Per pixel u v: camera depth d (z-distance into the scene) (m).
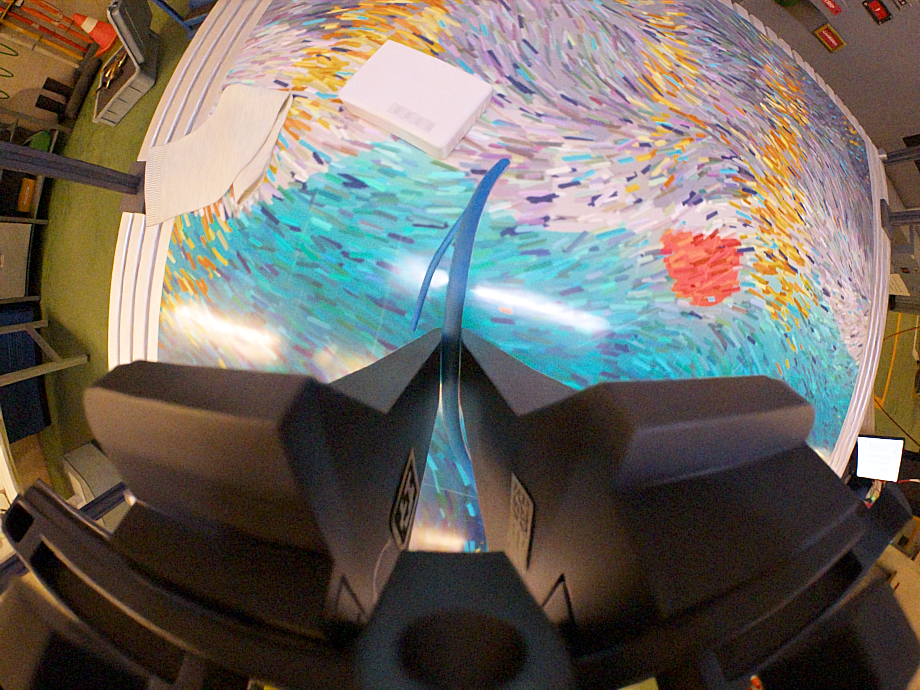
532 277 0.242
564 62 0.215
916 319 0.991
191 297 0.240
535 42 0.212
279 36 0.205
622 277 0.242
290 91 0.216
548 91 0.220
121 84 0.646
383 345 0.247
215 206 0.229
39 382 0.949
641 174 0.230
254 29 0.201
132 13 0.387
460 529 0.271
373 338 0.247
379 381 0.054
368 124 0.224
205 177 0.223
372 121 0.214
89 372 0.991
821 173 0.222
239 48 0.205
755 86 0.210
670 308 0.245
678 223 0.235
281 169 0.227
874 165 0.211
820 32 0.149
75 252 0.900
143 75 0.695
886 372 1.042
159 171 0.215
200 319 0.243
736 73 0.209
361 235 0.236
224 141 0.212
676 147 0.226
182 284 0.238
